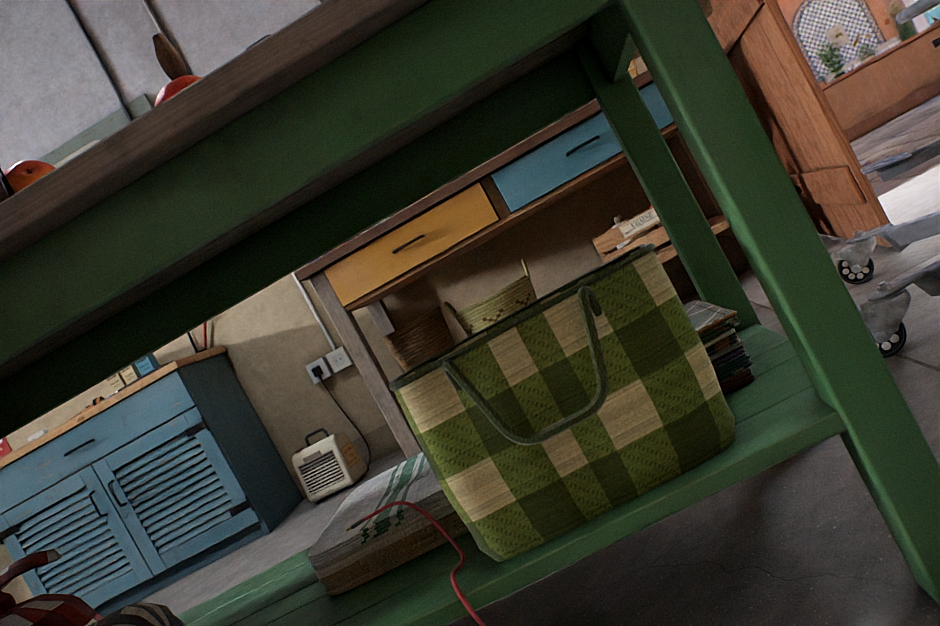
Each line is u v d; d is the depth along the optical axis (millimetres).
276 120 731
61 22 3336
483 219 2636
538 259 3230
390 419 2746
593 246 3203
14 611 1182
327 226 1257
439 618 755
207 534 3030
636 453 751
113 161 705
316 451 3056
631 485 753
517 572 743
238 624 1088
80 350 1318
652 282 749
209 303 1288
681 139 3132
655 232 2706
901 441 694
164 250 753
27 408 1337
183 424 2999
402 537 945
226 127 736
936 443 997
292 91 727
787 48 2073
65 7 3329
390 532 955
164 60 925
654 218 2701
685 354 746
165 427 3007
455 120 1222
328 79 723
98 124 3341
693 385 745
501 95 1212
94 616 1239
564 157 2592
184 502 3032
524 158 2605
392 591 873
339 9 673
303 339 3359
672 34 682
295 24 678
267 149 734
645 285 747
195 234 748
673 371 738
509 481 763
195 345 3369
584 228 3199
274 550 2650
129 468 3044
